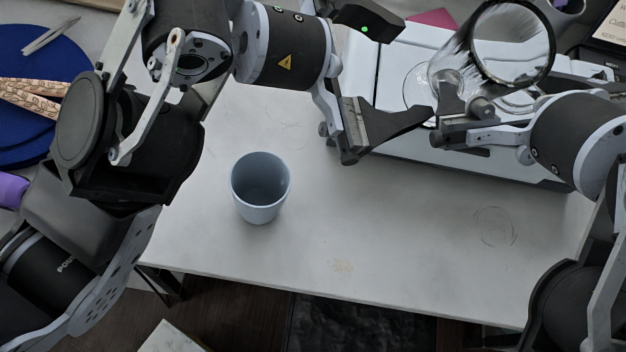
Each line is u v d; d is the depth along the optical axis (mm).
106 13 749
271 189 649
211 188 653
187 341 820
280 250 632
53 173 291
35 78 654
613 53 880
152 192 317
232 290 1323
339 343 873
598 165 252
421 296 634
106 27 738
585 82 348
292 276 619
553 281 258
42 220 297
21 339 269
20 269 317
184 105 323
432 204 694
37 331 288
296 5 814
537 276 671
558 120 274
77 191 276
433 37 650
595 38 837
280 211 654
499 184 725
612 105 260
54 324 304
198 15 258
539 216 712
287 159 689
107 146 282
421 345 887
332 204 670
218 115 703
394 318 896
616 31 820
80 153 264
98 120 256
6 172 621
